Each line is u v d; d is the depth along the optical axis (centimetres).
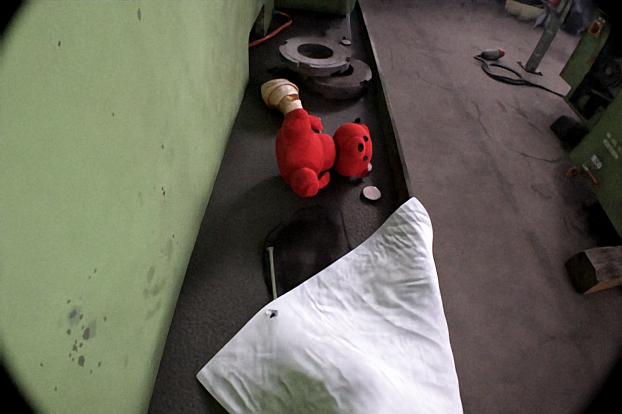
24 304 12.2
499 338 61.5
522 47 192.8
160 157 26.5
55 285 14.4
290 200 46.0
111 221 19.6
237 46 51.6
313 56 71.3
